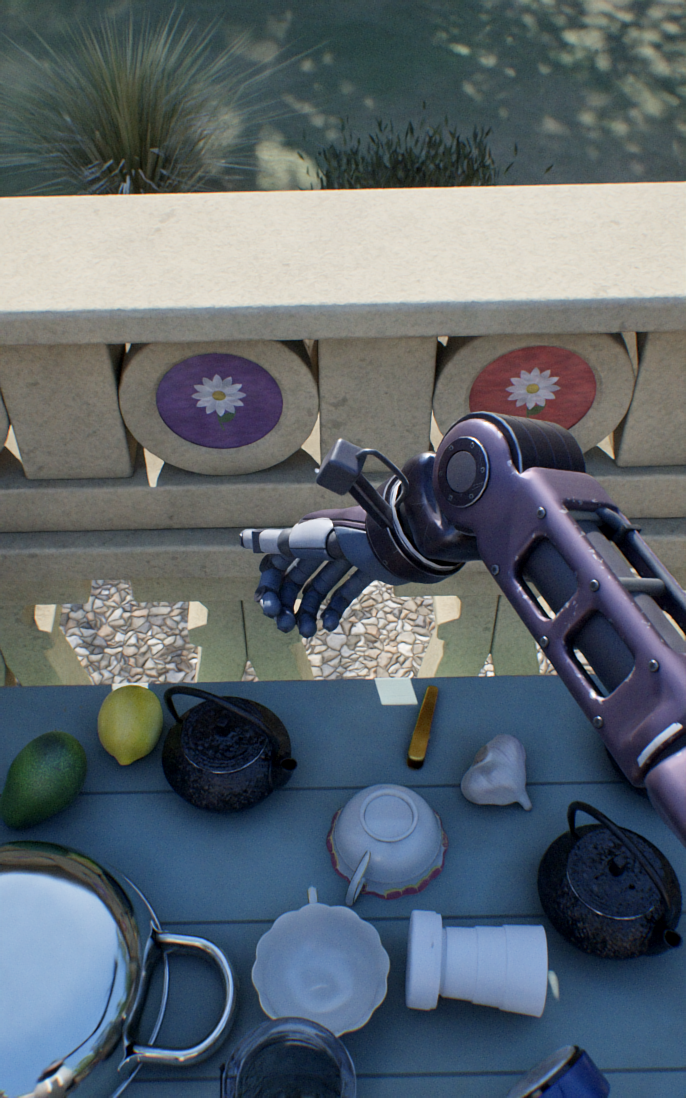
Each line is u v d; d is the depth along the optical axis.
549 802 1.053
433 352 0.921
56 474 1.015
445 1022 0.924
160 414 0.972
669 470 1.017
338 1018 0.915
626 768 0.512
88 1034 0.867
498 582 0.579
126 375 0.934
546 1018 0.925
